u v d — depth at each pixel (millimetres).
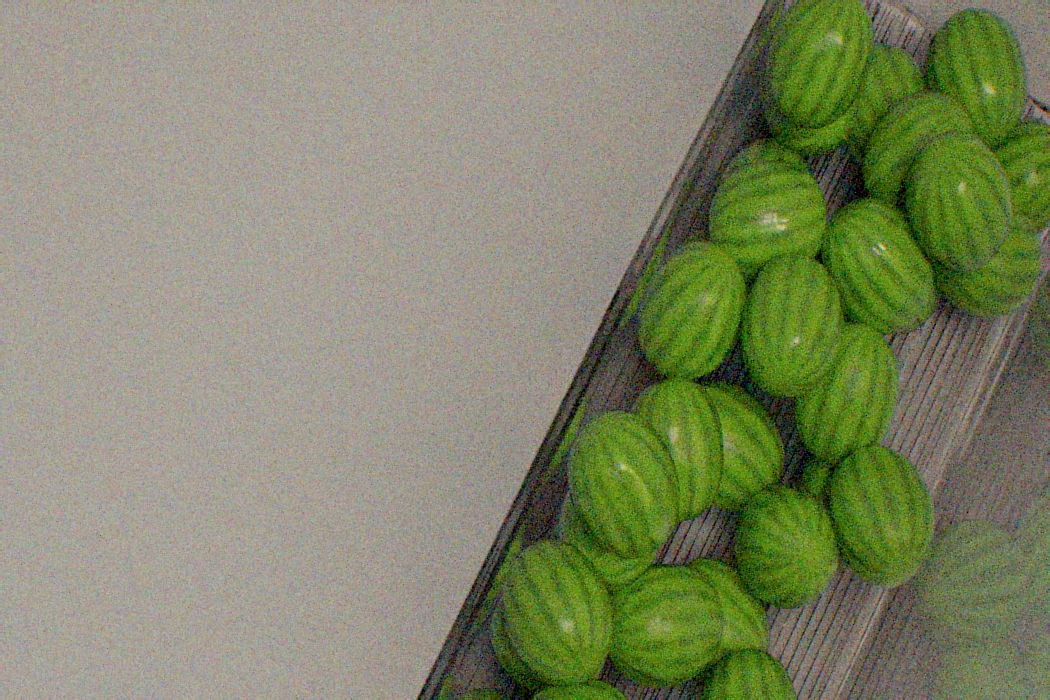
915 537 514
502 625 524
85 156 573
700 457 524
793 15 524
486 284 571
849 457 526
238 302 569
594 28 582
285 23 580
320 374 567
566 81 580
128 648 555
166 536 560
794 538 521
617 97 579
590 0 583
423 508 562
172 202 572
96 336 566
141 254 570
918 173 516
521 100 578
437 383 567
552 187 575
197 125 575
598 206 575
